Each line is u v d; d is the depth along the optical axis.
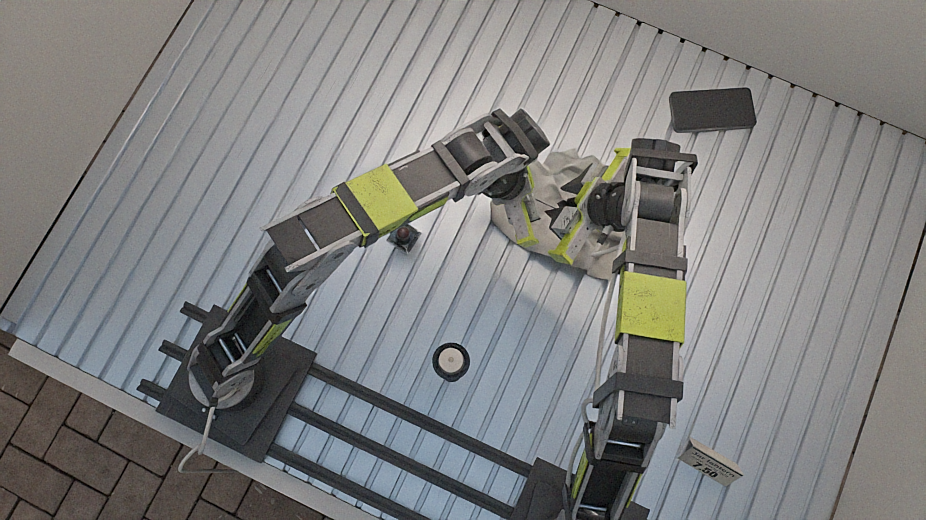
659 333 0.849
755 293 1.305
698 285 1.309
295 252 0.869
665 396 0.817
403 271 1.313
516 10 1.452
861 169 1.363
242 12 1.436
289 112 1.385
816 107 1.392
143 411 1.255
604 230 1.044
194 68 1.406
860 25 1.199
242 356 1.051
